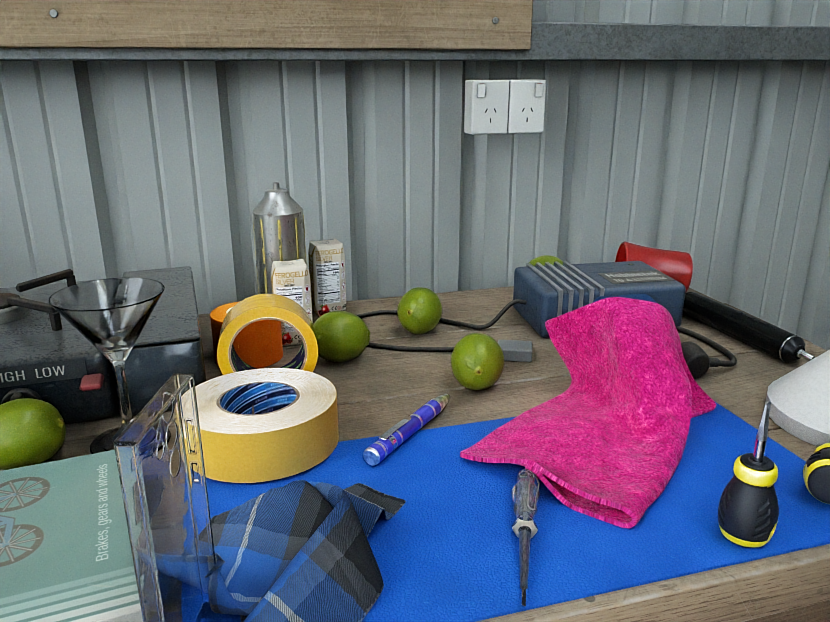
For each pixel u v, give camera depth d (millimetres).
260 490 585
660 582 484
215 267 1106
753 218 1368
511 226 1226
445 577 485
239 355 814
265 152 1071
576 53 1083
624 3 1152
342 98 1076
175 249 1080
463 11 1003
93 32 886
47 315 780
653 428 638
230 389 662
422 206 1168
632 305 691
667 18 1180
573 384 760
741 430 680
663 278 944
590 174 1234
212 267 1105
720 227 1346
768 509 501
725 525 516
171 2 900
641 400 652
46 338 715
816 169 1364
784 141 1323
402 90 1098
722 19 1211
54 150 993
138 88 995
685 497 575
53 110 975
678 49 1128
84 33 884
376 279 1192
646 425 641
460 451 644
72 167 1004
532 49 1062
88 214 1030
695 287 1375
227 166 1069
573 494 572
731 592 493
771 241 1390
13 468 603
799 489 585
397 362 842
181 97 1014
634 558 504
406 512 556
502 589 474
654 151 1254
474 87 1001
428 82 1105
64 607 428
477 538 525
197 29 918
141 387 702
